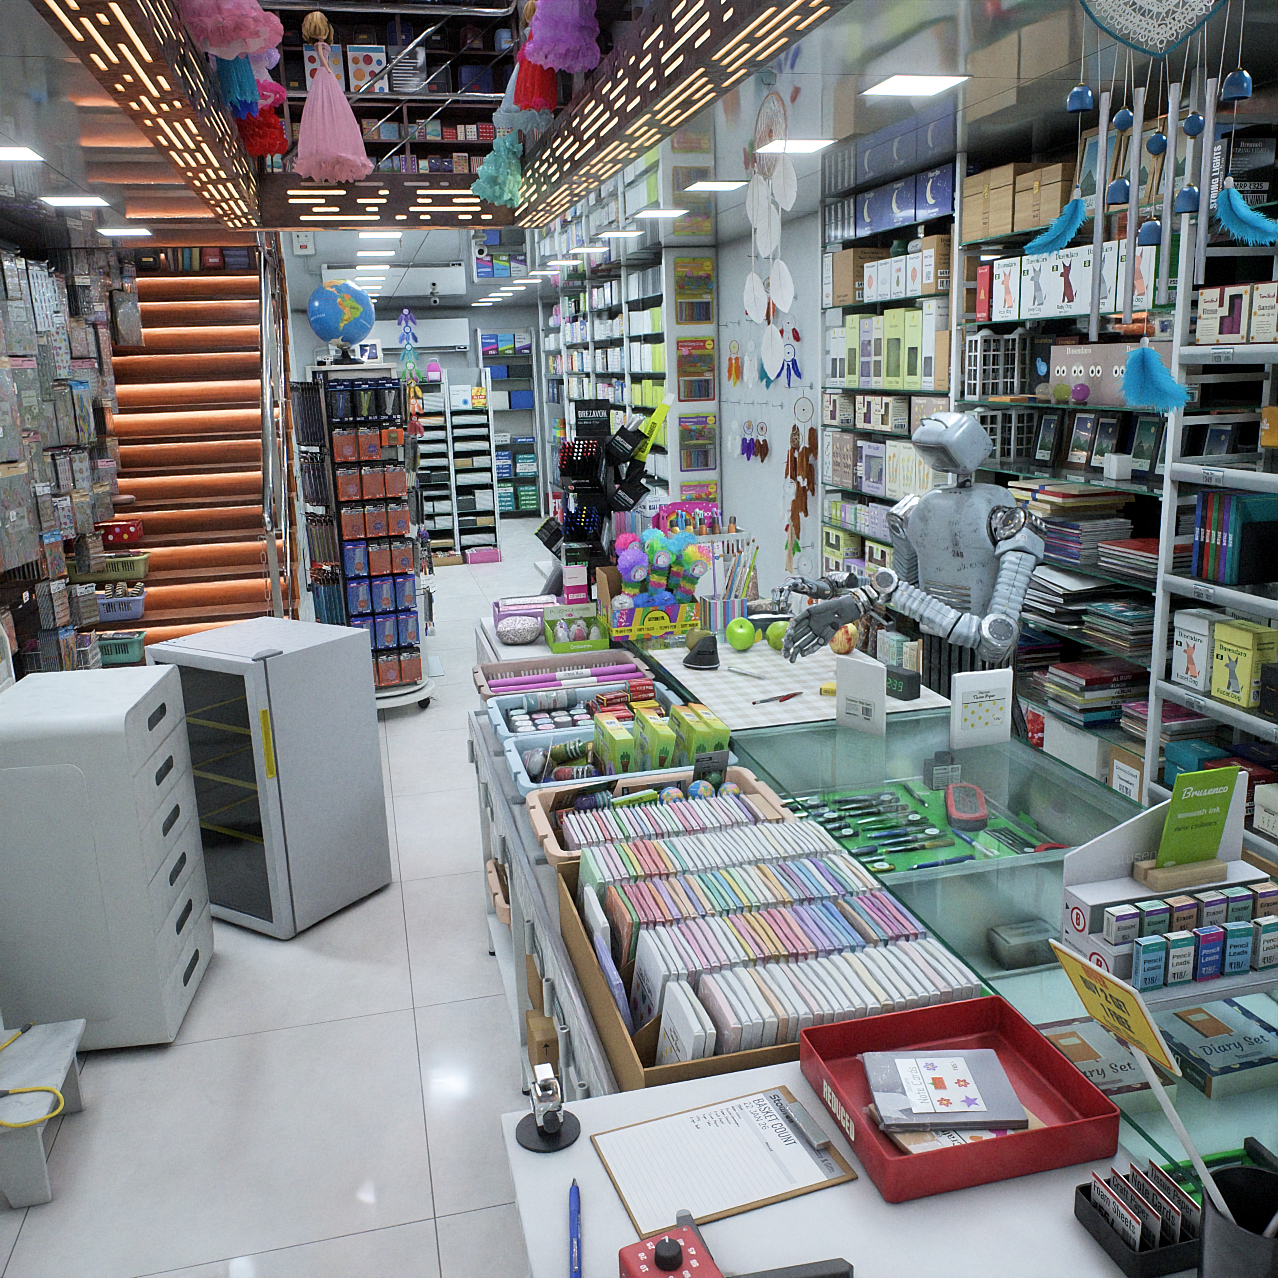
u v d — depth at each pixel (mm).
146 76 2432
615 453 3988
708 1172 1143
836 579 3226
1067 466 3651
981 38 2384
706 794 2118
